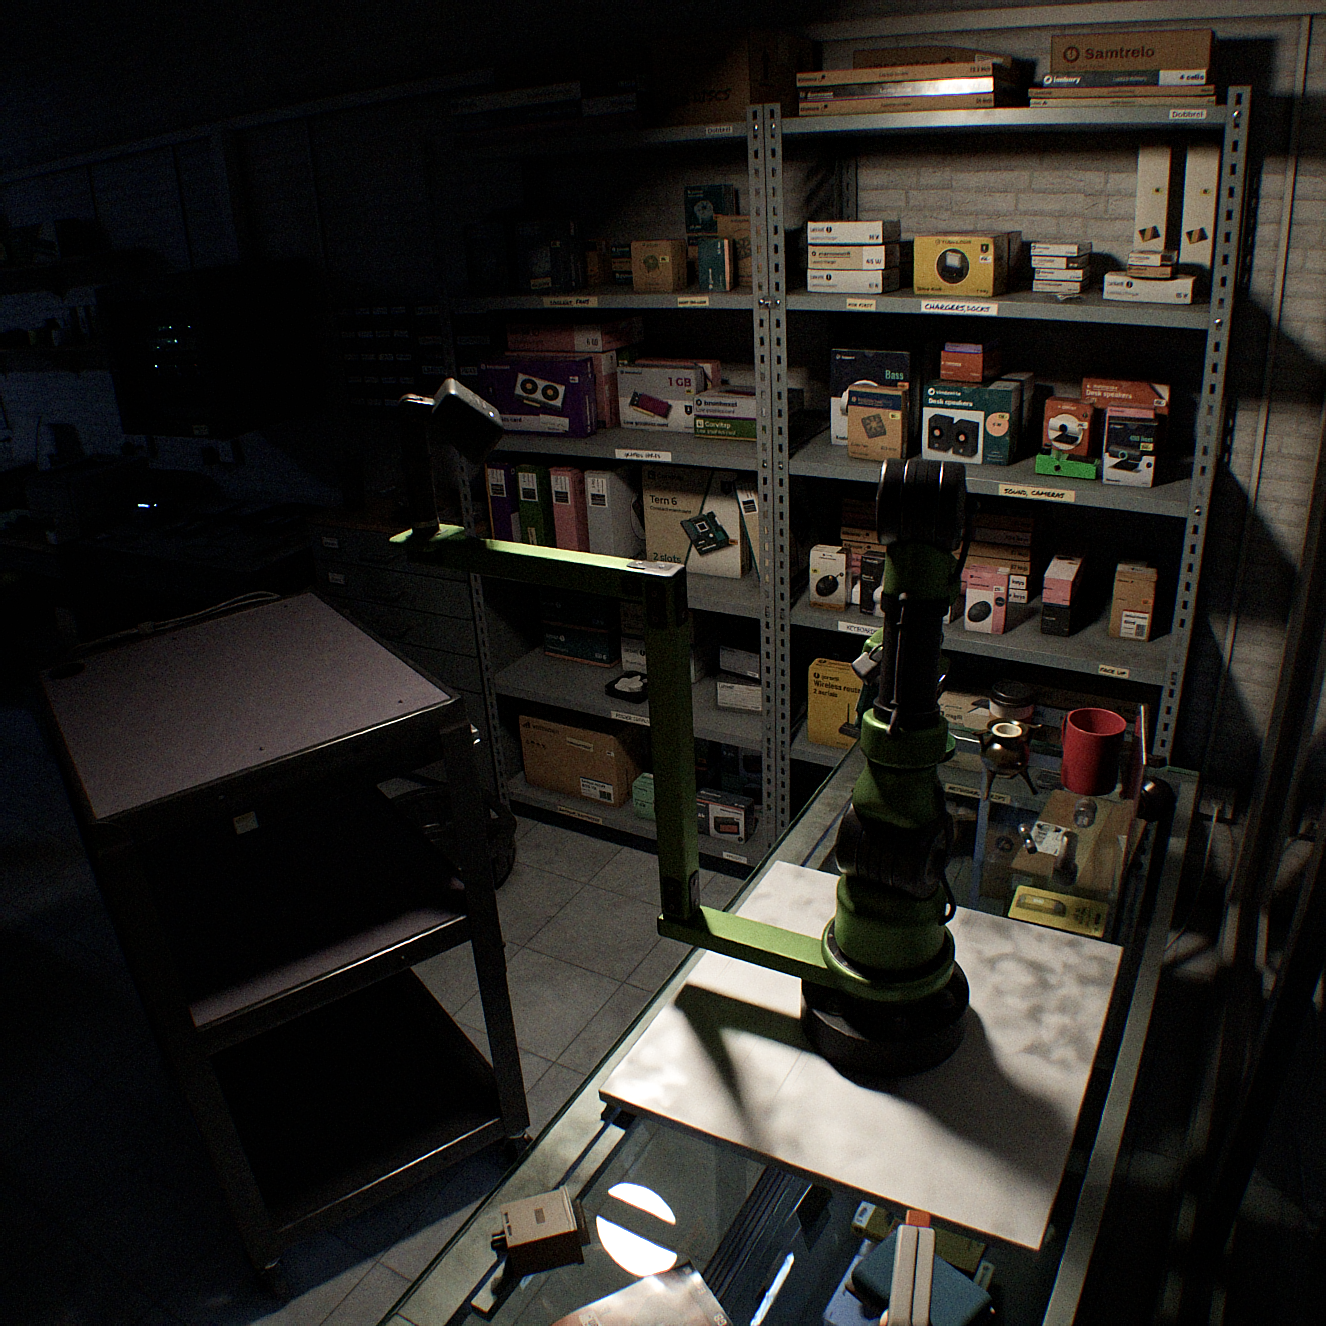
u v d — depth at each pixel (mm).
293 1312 1796
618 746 3001
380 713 1597
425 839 1967
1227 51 1914
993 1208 858
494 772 3277
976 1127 940
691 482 2630
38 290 4199
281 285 3309
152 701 1685
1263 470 2203
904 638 896
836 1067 1024
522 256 2496
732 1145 952
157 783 1441
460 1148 1922
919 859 933
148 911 1417
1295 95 1877
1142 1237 1812
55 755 1911
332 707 1625
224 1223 1976
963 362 2196
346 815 2072
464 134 2435
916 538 875
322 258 3321
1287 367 2095
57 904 2977
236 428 3269
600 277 2622
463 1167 2094
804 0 2292
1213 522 2304
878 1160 917
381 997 2290
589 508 2688
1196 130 1912
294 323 3387
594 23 2566
